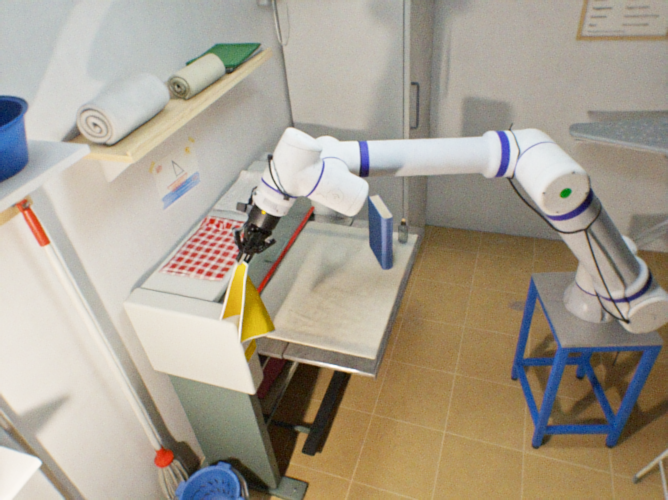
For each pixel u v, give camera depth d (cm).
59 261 129.4
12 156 95.0
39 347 134.7
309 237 207.6
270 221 122.7
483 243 328.2
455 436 222.6
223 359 156.3
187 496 185.2
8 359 126.5
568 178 121.9
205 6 182.3
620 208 297.7
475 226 337.8
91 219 145.4
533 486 202.7
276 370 208.1
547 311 188.0
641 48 245.8
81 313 139.3
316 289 181.8
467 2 257.9
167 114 143.1
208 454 208.0
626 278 147.1
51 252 126.7
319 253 198.5
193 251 172.9
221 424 187.4
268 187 118.5
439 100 293.4
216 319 146.1
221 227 182.6
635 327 157.4
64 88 130.9
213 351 155.4
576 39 250.9
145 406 181.5
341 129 256.4
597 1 239.4
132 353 170.6
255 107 227.1
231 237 178.0
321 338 162.8
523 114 282.7
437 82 287.4
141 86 134.4
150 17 156.8
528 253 316.3
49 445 142.7
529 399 218.7
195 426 195.8
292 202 122.1
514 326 269.8
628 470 204.7
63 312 140.6
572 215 131.0
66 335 142.7
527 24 255.2
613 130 243.5
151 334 161.3
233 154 214.6
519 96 277.5
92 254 147.6
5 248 121.5
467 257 318.5
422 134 282.8
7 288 123.5
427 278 306.2
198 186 193.4
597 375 241.2
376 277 184.1
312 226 213.4
